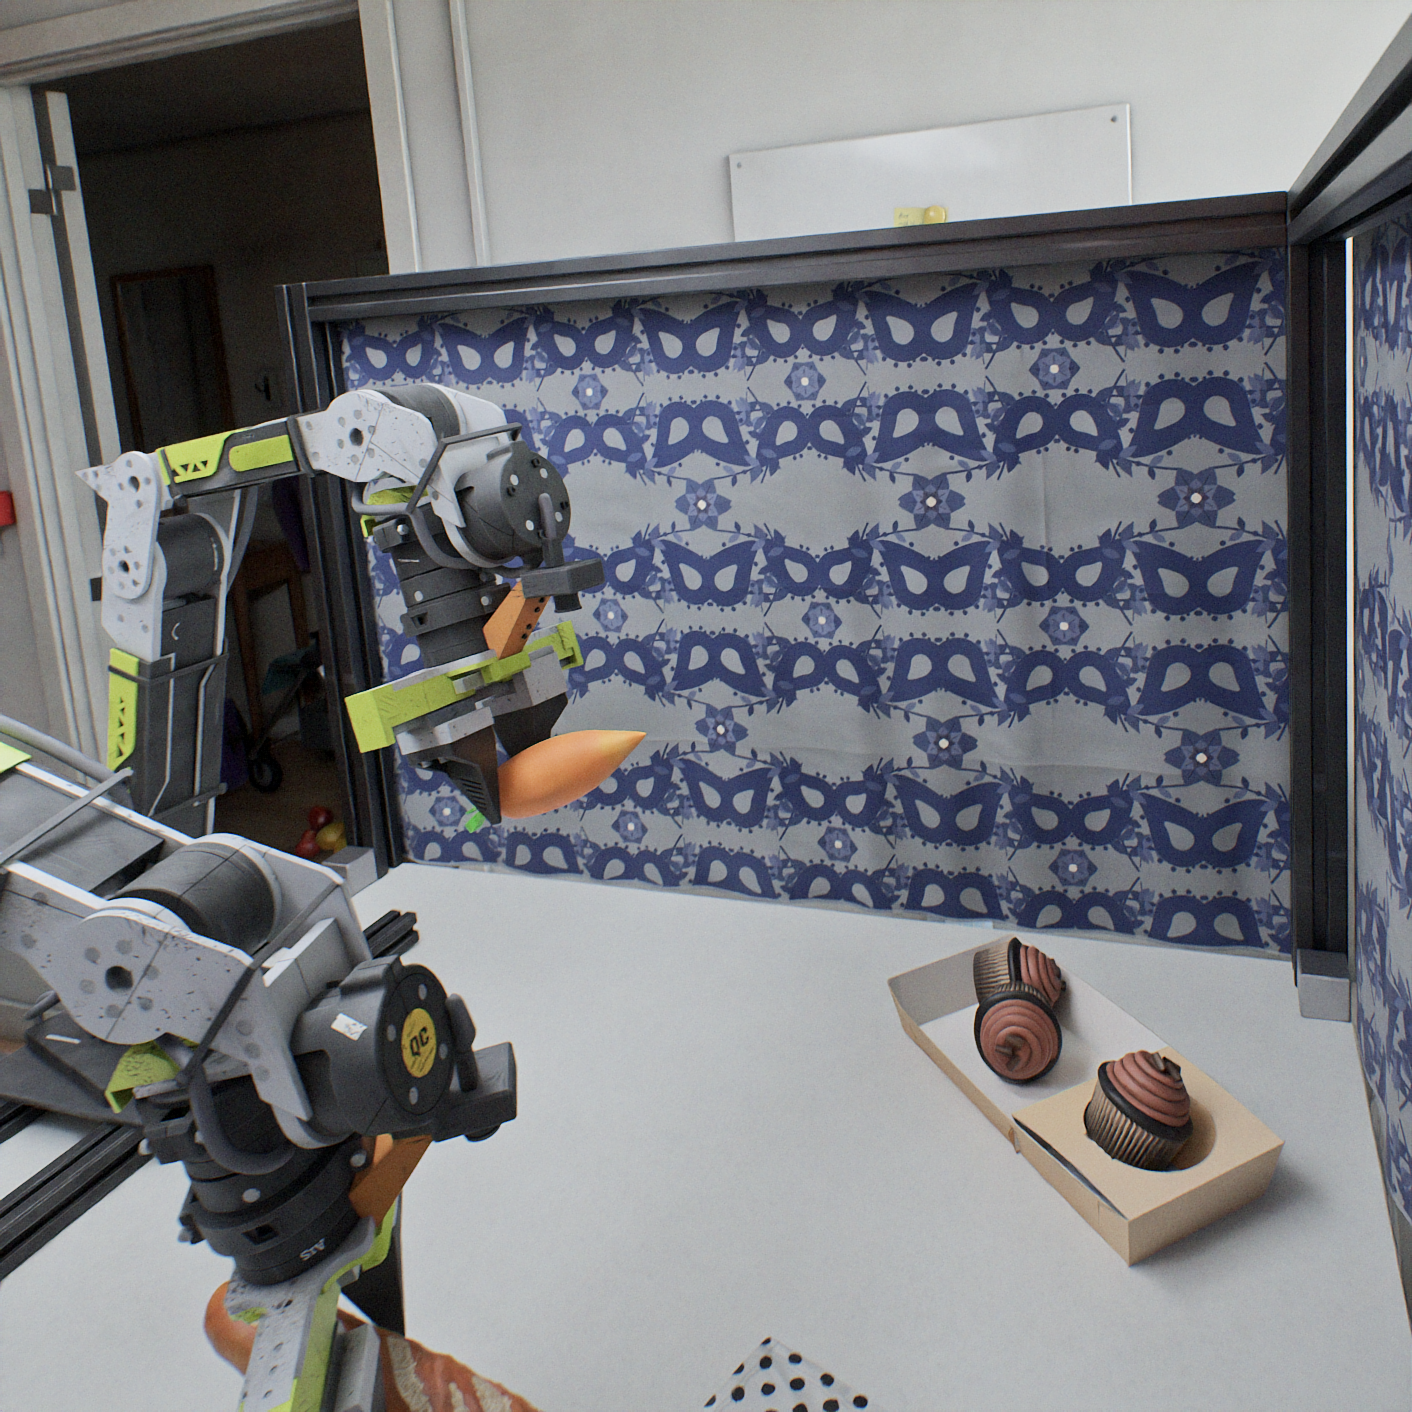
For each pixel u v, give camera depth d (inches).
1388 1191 42.47
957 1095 32.52
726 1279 26.74
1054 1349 24.38
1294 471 34.12
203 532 32.52
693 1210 28.91
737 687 43.20
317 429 27.88
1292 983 36.74
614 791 45.99
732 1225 28.34
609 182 67.73
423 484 26.24
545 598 27.74
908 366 39.22
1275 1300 25.21
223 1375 25.09
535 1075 34.66
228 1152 17.42
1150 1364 23.89
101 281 175.35
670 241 66.92
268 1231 18.42
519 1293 26.74
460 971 40.72
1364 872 31.93
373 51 71.46
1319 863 35.98
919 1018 35.83
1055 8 57.46
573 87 67.61
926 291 38.73
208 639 33.47
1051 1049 32.32
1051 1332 24.79
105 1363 25.59
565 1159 31.01
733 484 42.11
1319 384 33.86
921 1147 30.58
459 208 71.70
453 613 27.17
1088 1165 27.15
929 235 36.56
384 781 48.64
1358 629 32.40
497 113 69.69
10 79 85.03
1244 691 37.50
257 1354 17.51
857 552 40.92
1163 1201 26.06
